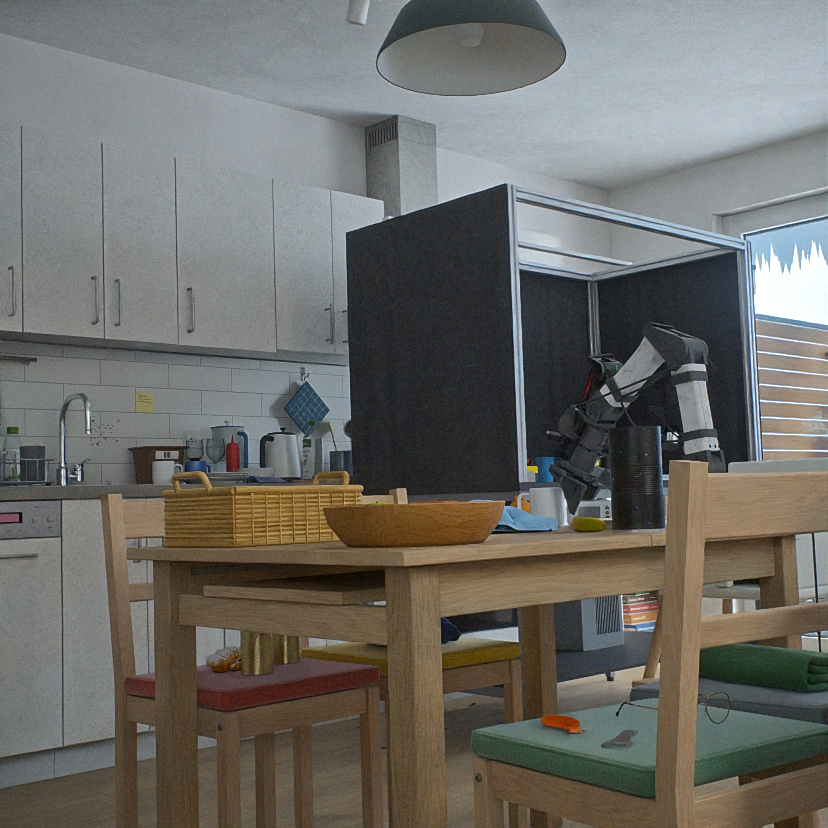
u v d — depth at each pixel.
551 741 1.672
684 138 5.781
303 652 2.870
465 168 5.913
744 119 5.520
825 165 5.734
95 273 4.083
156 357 4.591
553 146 5.839
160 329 4.244
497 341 3.762
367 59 4.623
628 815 1.523
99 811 3.192
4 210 3.874
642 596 6.240
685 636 1.448
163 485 3.872
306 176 5.196
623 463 2.171
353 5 3.888
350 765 3.650
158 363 4.595
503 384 3.734
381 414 4.177
